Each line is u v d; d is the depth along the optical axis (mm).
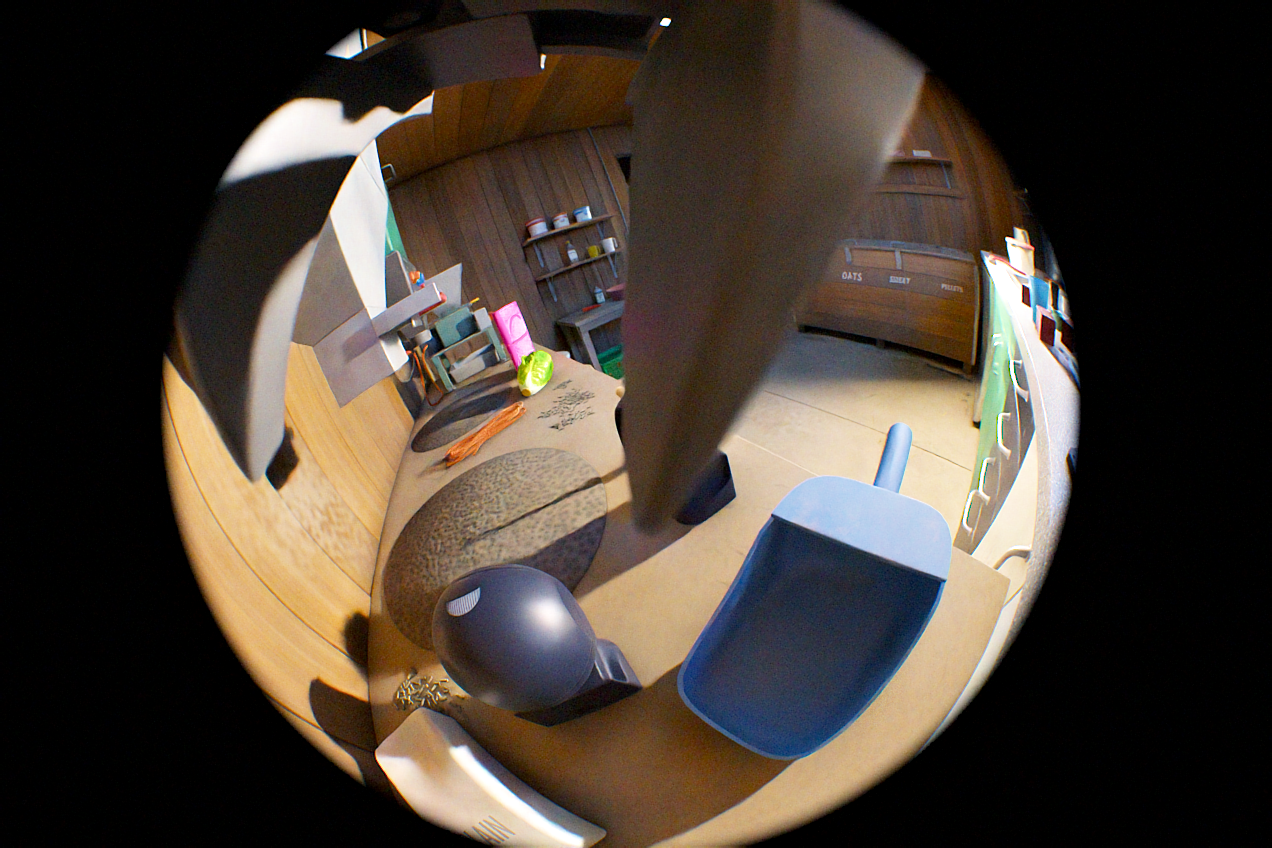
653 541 303
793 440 1496
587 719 150
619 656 188
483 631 114
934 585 81
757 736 99
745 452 370
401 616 265
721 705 134
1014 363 238
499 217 2108
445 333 1216
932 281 1183
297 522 230
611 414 571
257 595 87
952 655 57
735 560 250
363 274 225
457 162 1764
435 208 1834
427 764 68
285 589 141
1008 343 336
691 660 151
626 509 357
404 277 592
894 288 1511
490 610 123
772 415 1740
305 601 164
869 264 1609
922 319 1394
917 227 1361
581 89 1358
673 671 176
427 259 1949
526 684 104
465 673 101
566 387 765
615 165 2371
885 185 1389
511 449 578
